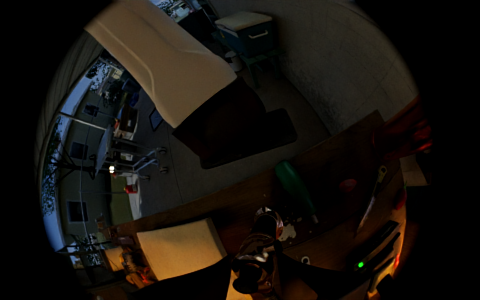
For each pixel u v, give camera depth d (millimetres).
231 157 224
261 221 144
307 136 955
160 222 288
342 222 140
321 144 177
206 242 161
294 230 172
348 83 376
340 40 205
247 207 210
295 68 818
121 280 418
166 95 64
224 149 107
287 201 187
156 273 200
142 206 1682
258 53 749
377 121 122
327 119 817
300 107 1007
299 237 166
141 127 2057
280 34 594
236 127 94
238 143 109
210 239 160
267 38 601
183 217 258
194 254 166
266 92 1159
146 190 1666
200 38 1628
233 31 533
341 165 158
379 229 88
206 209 239
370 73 179
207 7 1161
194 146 95
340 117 627
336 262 121
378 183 106
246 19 459
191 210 252
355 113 449
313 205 146
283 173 167
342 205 146
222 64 62
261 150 206
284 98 1078
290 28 441
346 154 155
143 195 1693
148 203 1612
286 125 195
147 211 1608
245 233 203
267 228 121
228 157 226
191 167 1356
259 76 1220
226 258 71
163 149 1502
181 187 1373
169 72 54
